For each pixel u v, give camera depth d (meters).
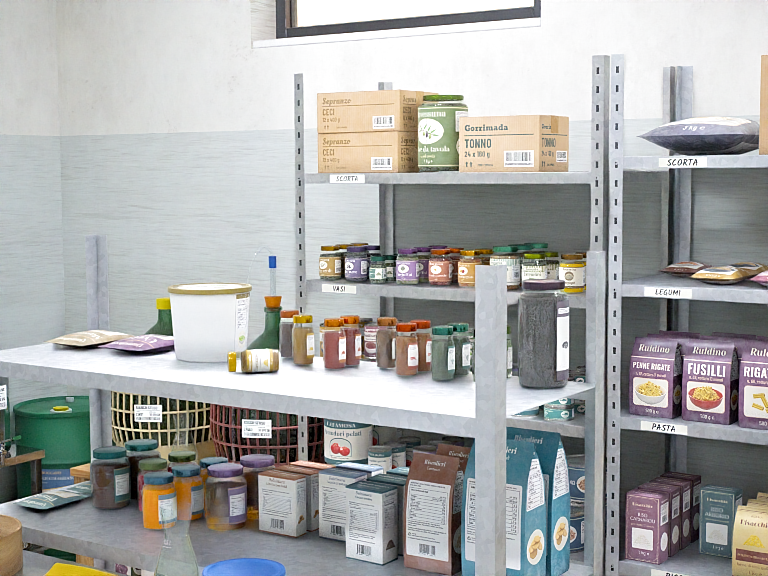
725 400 3.329
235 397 2.283
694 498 3.658
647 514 3.467
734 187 3.758
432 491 2.307
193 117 4.933
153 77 5.036
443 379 2.342
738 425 3.333
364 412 2.125
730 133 3.275
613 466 3.483
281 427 4.256
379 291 3.879
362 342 4.195
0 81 5.101
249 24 4.741
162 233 5.074
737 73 3.727
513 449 2.214
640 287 3.401
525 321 2.260
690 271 3.559
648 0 3.862
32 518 2.701
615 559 3.502
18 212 5.204
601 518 2.327
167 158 5.027
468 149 3.704
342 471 2.527
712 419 3.355
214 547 2.483
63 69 5.319
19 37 5.168
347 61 4.505
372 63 4.445
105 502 2.757
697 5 3.778
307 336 2.534
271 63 4.697
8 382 4.701
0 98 5.104
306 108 4.622
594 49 3.973
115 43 5.138
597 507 2.310
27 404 5.165
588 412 2.329
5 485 5.213
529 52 4.101
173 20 4.953
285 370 2.491
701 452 3.879
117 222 5.211
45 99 5.293
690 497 3.651
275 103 4.701
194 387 2.338
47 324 5.356
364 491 2.369
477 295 1.981
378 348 2.493
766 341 3.282
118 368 2.530
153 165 5.073
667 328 3.863
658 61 3.859
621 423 3.463
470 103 4.237
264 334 4.817
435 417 2.046
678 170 3.819
